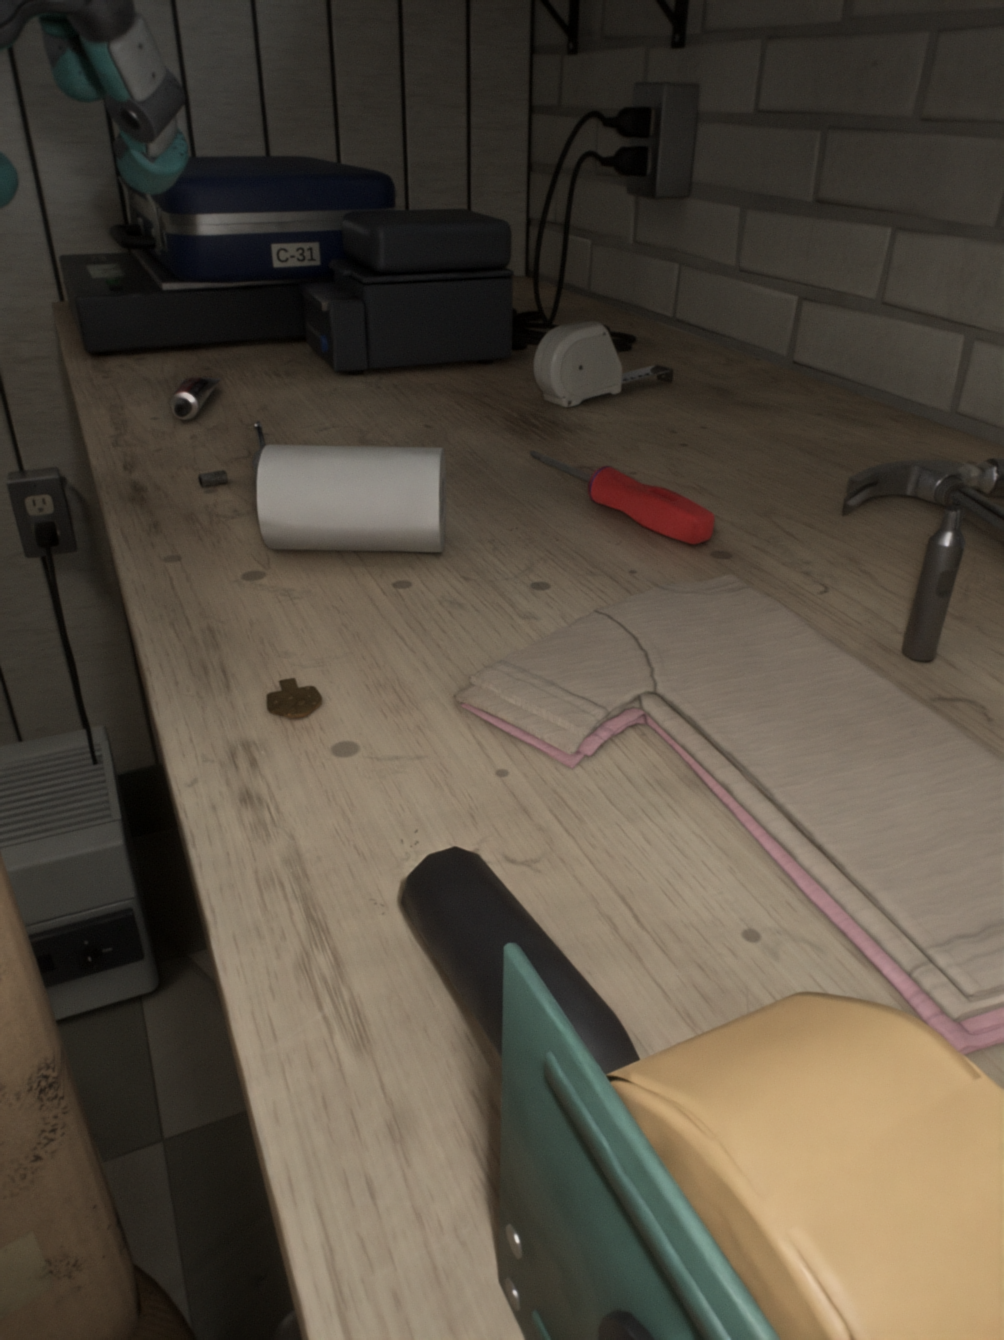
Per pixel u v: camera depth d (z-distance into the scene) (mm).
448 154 1417
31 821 1302
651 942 324
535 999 165
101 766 1410
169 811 1736
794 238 994
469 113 1403
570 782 399
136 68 380
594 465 744
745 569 583
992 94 763
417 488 557
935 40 804
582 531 631
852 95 889
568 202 1117
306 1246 237
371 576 567
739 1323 123
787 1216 133
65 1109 309
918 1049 157
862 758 394
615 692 436
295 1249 236
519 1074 182
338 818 377
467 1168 255
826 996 182
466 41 1358
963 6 774
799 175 972
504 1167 204
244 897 339
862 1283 126
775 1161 140
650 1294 147
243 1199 1169
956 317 834
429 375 978
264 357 1035
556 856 360
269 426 820
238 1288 1082
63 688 1557
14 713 1545
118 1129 1246
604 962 316
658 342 1125
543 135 1417
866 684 443
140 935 1354
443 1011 298
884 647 502
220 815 378
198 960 1490
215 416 844
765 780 380
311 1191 249
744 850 364
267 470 559
